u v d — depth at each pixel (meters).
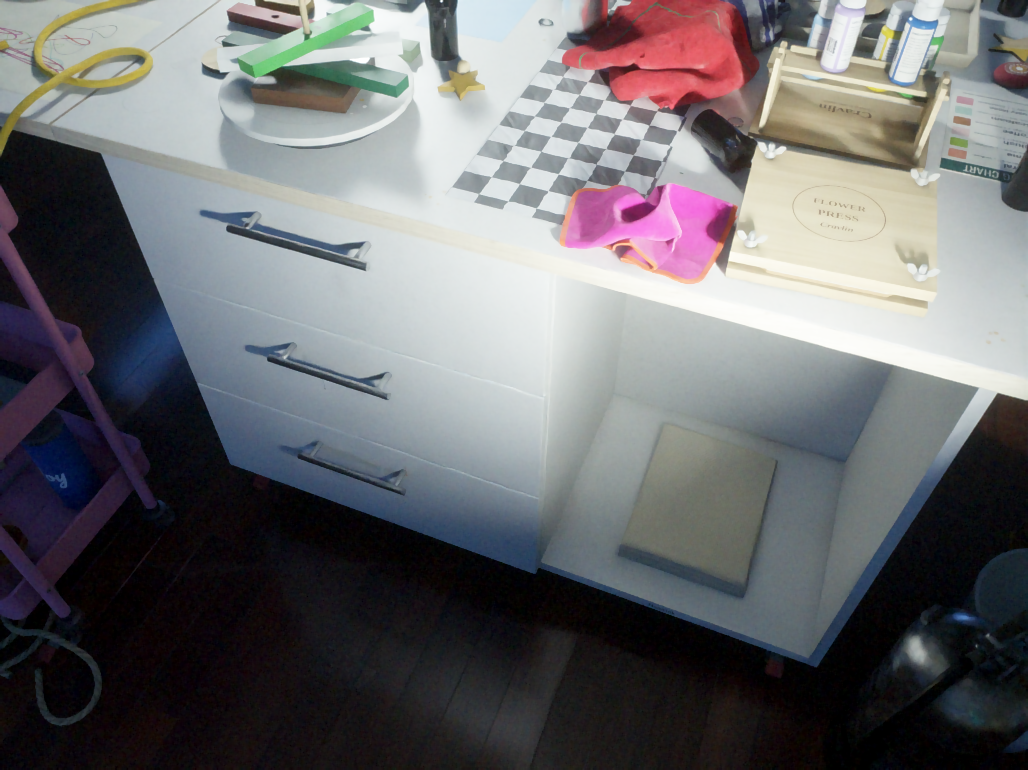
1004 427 1.868
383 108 1.067
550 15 1.292
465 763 1.408
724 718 1.456
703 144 1.044
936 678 1.047
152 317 2.097
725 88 1.119
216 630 1.561
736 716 1.458
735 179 1.019
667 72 1.103
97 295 2.149
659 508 1.556
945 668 1.094
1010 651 1.104
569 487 1.578
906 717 1.054
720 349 1.571
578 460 1.586
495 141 1.070
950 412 0.977
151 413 1.897
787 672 1.508
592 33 1.231
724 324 1.525
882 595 1.605
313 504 1.740
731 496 1.579
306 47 1.042
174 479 1.781
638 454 1.668
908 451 1.132
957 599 1.600
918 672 1.110
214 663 1.521
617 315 1.525
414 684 1.495
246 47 1.059
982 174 1.022
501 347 1.109
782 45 1.009
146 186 1.154
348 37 1.075
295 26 1.237
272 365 1.354
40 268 2.216
